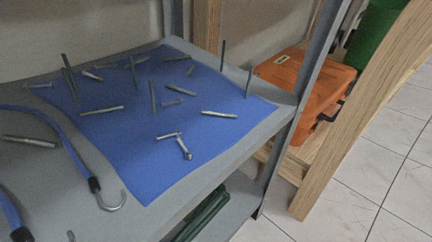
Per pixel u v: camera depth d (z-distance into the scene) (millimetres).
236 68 581
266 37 1129
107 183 332
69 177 335
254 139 413
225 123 435
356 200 877
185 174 349
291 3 1146
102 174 342
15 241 272
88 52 563
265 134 427
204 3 654
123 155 366
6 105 416
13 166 344
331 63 935
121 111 437
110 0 545
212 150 386
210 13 667
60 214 300
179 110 452
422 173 995
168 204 316
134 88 490
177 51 615
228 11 845
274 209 823
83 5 514
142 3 601
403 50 430
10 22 459
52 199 312
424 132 1170
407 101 1342
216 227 639
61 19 500
